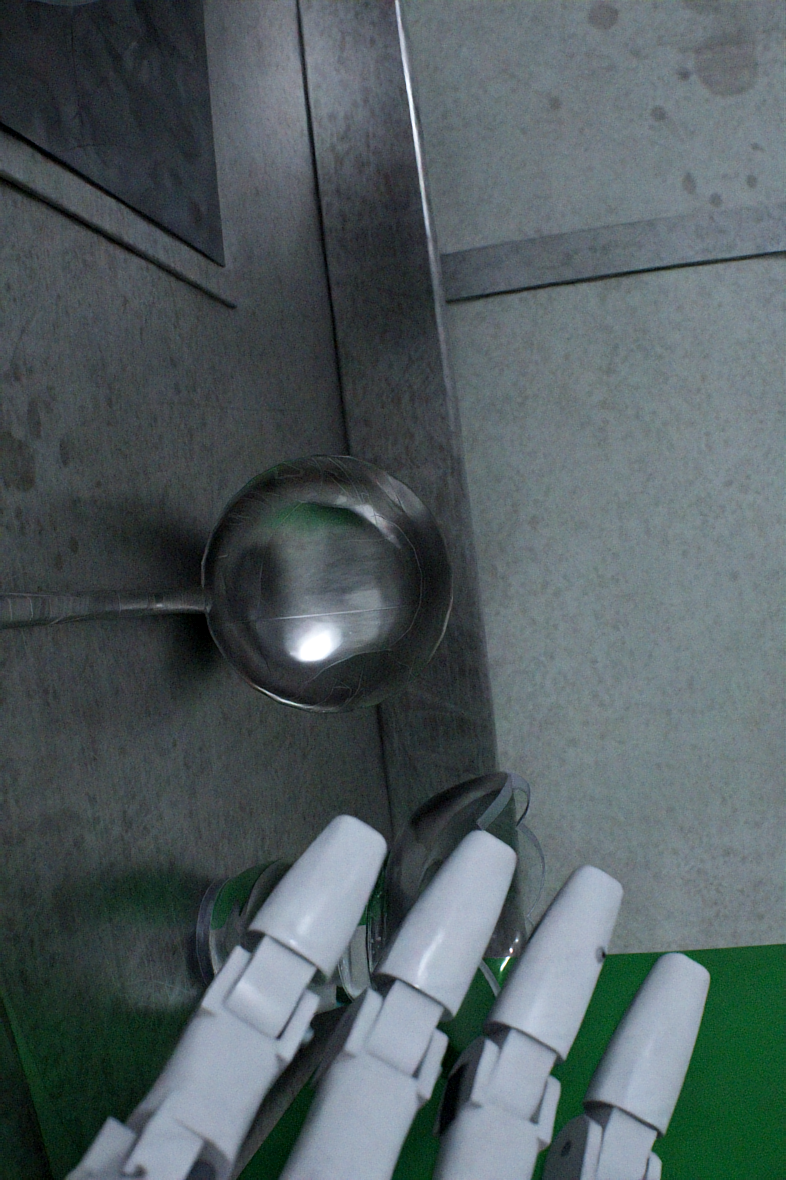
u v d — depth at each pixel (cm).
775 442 49.8
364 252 49.6
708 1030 34.4
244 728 35.2
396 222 49.1
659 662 52.4
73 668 25.1
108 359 28.1
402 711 51.0
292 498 34.8
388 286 49.5
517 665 54.4
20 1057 19.7
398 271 49.3
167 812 29.1
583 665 53.5
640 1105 14.0
